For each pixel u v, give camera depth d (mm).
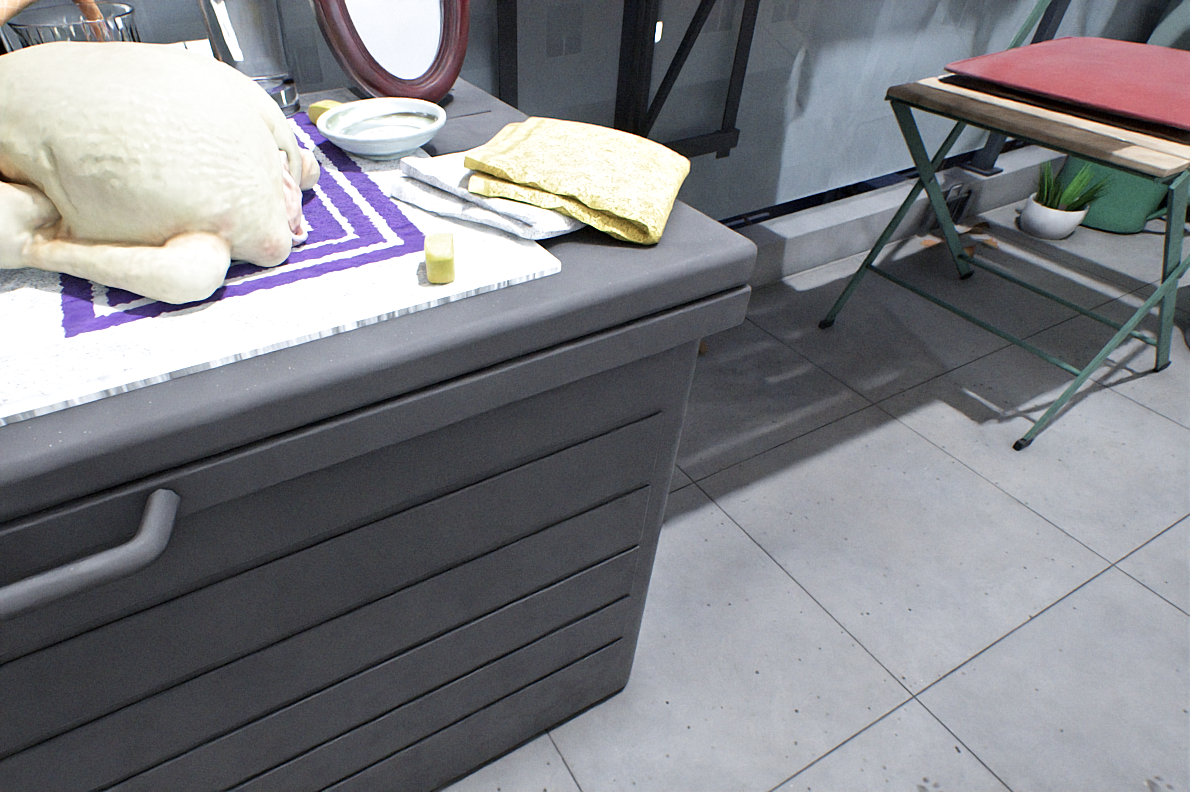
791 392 1197
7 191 341
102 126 314
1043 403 1163
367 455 370
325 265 379
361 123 525
